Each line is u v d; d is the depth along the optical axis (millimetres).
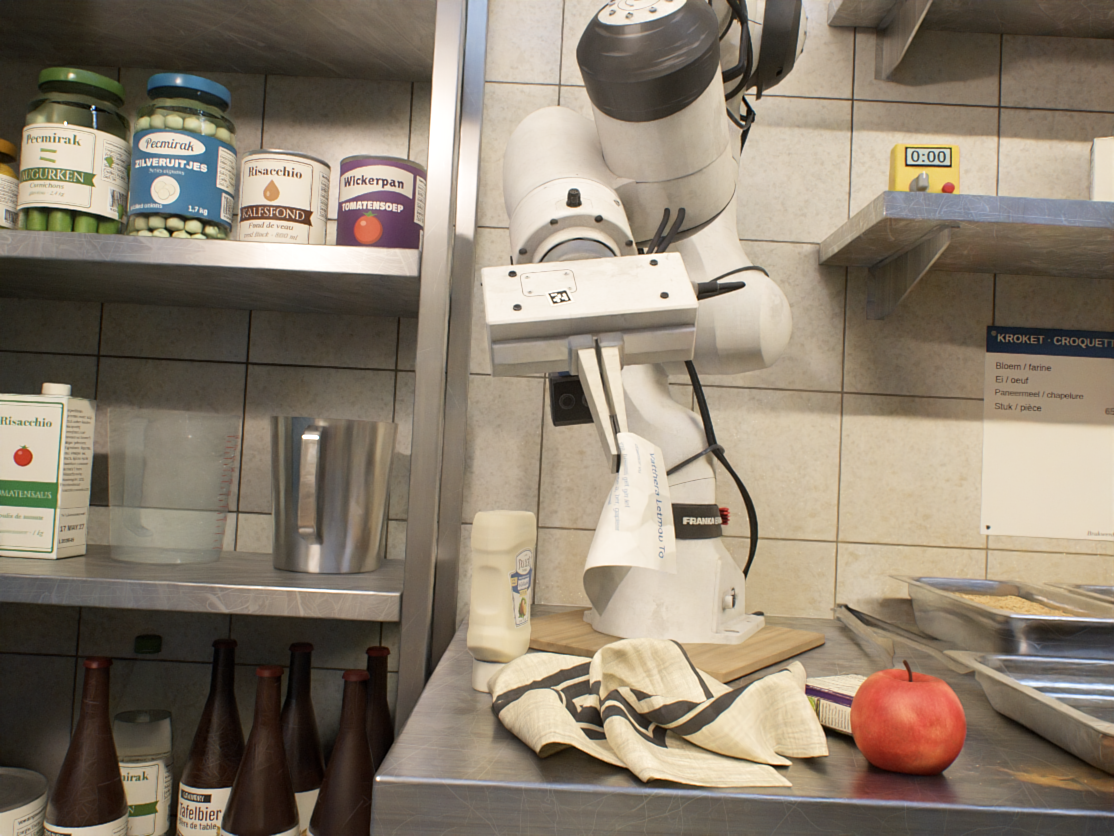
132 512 1275
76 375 1284
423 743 633
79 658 1266
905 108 1303
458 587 1271
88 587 963
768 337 972
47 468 1085
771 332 972
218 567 1088
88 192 1060
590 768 599
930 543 1275
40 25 1171
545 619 1074
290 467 1077
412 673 960
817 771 615
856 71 1305
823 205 1296
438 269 979
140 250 979
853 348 1287
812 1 1309
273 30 1152
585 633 999
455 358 1248
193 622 1269
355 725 1028
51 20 1155
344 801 1006
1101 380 1284
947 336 1288
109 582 963
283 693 1265
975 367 1286
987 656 834
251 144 1299
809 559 1274
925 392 1285
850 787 587
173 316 1288
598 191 677
